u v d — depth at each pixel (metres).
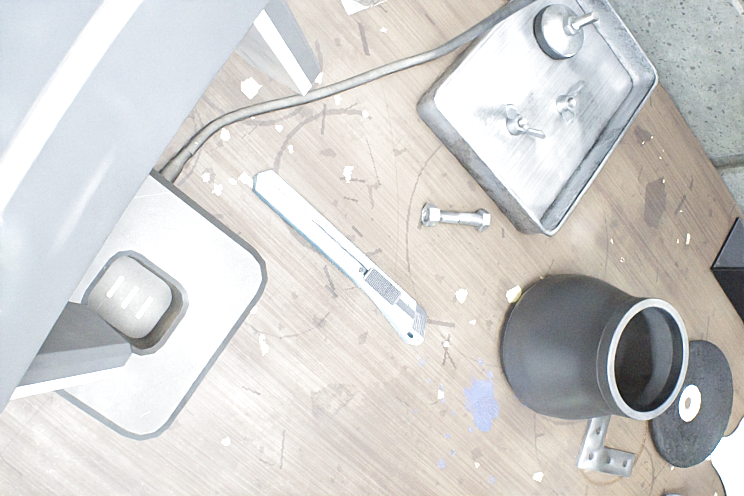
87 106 0.073
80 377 0.134
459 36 0.367
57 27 0.065
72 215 0.081
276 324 0.357
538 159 0.433
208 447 0.339
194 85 0.088
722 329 0.526
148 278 0.315
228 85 0.348
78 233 0.084
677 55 0.469
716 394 0.506
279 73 0.146
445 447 0.403
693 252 0.509
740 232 0.534
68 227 0.082
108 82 0.073
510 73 0.425
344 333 0.375
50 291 0.086
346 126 0.377
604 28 0.456
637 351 0.413
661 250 0.491
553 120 0.440
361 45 0.382
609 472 0.459
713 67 0.453
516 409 0.427
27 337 0.087
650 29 0.468
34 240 0.077
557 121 0.442
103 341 0.143
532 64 0.434
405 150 0.394
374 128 0.385
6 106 0.065
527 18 0.433
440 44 0.406
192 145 0.323
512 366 0.402
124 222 0.268
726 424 0.511
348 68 0.379
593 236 0.459
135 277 0.312
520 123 0.425
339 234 0.365
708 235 0.518
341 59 0.377
